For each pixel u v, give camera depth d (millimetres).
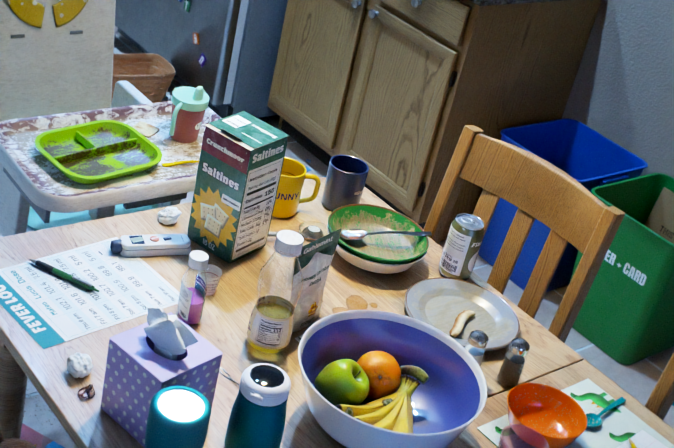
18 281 1771
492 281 2215
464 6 3256
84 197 1977
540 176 2119
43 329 1677
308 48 3889
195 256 1722
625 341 3273
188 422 1366
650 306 3180
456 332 1871
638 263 3170
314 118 3927
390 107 3599
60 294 1764
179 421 1364
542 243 3456
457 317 1921
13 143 2105
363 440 1504
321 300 1836
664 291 3151
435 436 1492
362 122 3722
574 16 3566
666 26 3446
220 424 1576
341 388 1593
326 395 1603
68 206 1965
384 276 2026
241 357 1723
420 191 3552
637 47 3542
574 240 2063
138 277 1853
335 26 3752
